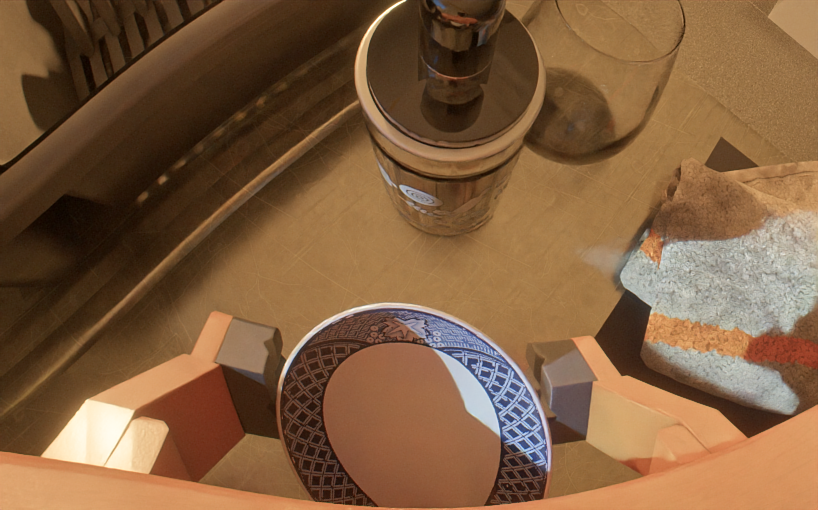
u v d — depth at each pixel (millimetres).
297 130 168
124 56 108
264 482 50
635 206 248
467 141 116
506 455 55
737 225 247
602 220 233
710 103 331
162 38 87
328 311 129
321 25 185
